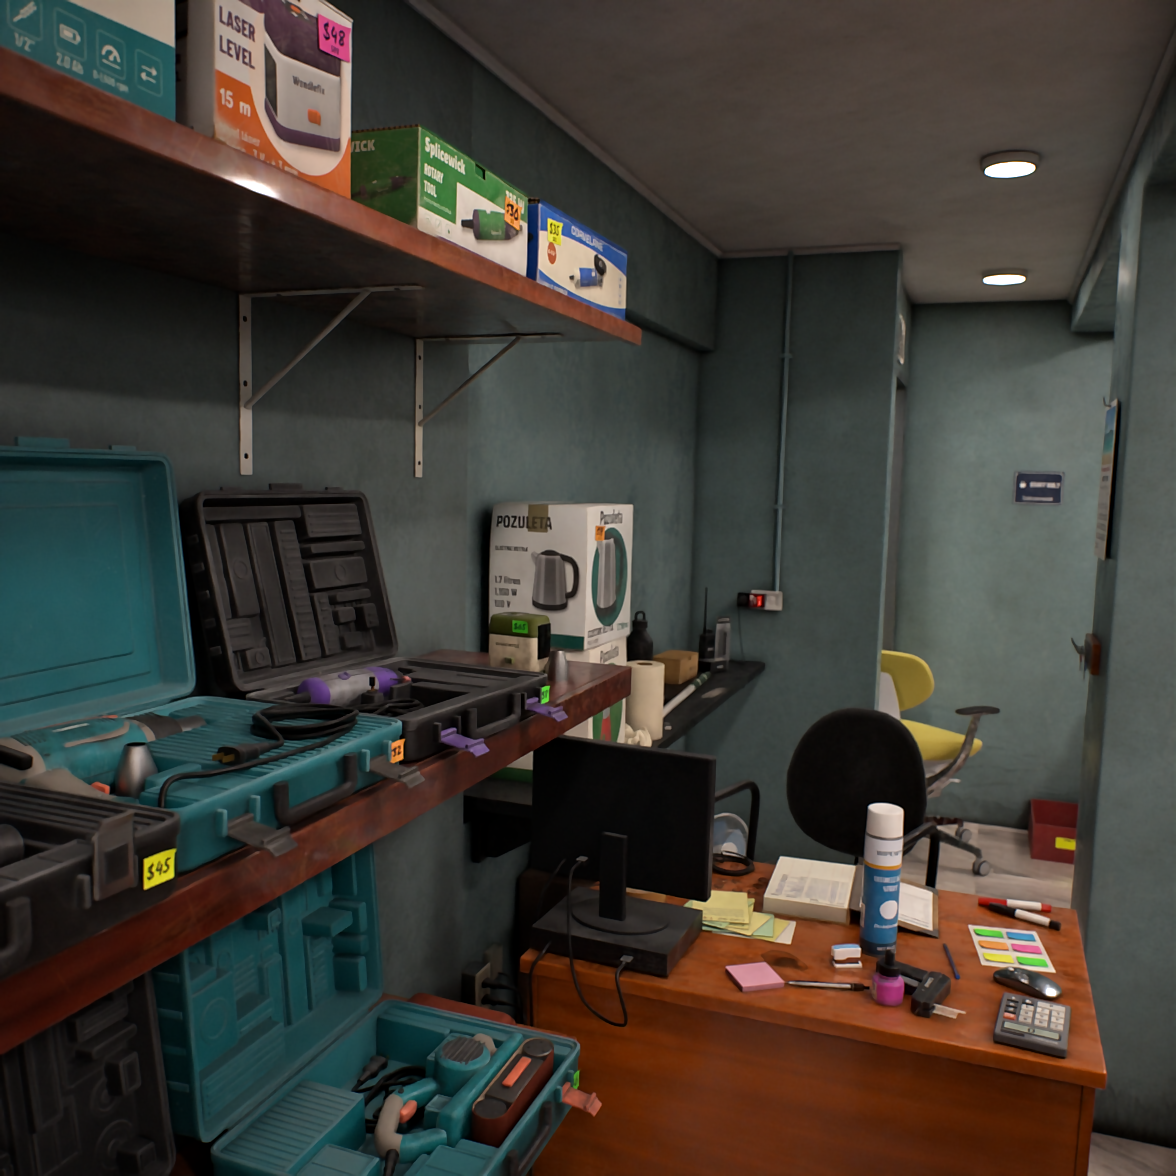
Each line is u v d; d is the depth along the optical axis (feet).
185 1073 4.361
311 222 3.442
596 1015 5.906
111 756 3.520
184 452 4.599
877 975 5.743
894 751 10.117
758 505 12.967
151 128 2.594
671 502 12.315
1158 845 8.254
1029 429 15.725
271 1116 4.627
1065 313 15.406
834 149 8.728
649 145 8.755
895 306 12.185
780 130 8.290
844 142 8.540
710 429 13.094
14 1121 3.801
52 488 3.900
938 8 6.069
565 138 8.278
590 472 9.792
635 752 6.159
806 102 7.657
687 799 6.047
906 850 10.022
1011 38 6.447
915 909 6.885
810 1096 5.651
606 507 7.656
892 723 10.222
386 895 6.434
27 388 3.829
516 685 4.840
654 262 10.552
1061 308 15.419
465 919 7.917
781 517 12.833
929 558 16.407
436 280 4.438
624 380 10.519
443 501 6.802
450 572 6.950
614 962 6.047
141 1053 4.333
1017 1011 5.527
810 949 6.351
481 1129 4.574
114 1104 4.255
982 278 13.588
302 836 3.371
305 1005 5.326
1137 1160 8.261
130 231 3.627
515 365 8.141
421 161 3.925
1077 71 6.928
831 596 12.752
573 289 5.419
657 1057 5.952
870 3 6.033
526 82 7.395
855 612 12.667
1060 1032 5.320
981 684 16.302
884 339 12.260
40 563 3.823
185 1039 4.334
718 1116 5.852
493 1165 4.327
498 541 7.637
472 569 7.675
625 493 10.758
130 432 4.303
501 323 5.666
